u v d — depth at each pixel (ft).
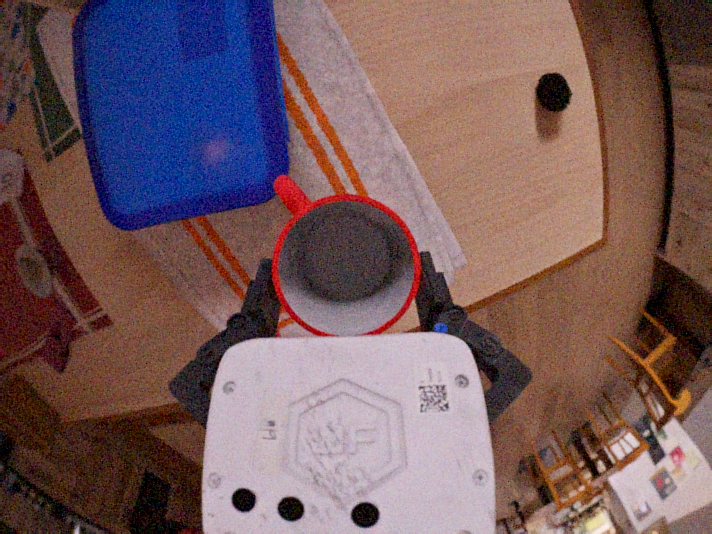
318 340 0.359
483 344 0.410
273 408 0.291
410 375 0.318
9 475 2.012
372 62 0.872
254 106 0.702
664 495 6.651
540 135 1.028
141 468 5.645
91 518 3.258
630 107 3.150
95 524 3.221
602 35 2.594
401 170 1.054
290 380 0.318
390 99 0.939
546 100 0.897
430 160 1.053
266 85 0.677
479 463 0.238
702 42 1.378
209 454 0.254
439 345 0.346
